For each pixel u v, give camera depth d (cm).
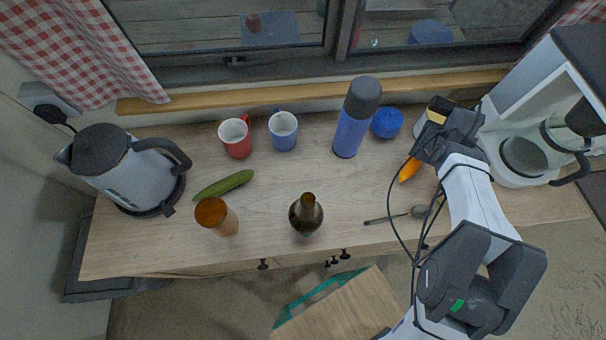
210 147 75.2
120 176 51.2
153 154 59.3
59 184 104.8
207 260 62.1
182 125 78.2
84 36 48.6
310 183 71.2
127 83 59.5
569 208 69.9
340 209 68.2
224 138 71.2
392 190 70.9
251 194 69.4
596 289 135.1
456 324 33.1
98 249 62.6
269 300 129.3
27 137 76.4
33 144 79.8
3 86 58.8
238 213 67.1
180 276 100.5
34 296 90.5
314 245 64.2
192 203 68.0
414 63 68.7
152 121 76.7
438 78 70.4
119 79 59.3
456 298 30.2
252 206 68.0
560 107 64.4
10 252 84.2
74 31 48.0
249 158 74.0
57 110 60.1
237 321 125.1
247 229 65.5
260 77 65.6
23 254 88.2
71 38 49.0
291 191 70.1
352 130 60.5
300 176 72.0
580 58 48.7
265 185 70.6
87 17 41.9
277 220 66.6
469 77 70.8
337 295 62.1
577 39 50.8
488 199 35.4
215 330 123.3
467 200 35.5
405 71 69.4
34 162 89.1
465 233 29.1
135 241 63.6
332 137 77.6
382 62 68.6
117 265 61.1
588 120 52.2
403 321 40.4
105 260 61.5
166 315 125.5
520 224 67.7
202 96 65.8
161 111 64.9
